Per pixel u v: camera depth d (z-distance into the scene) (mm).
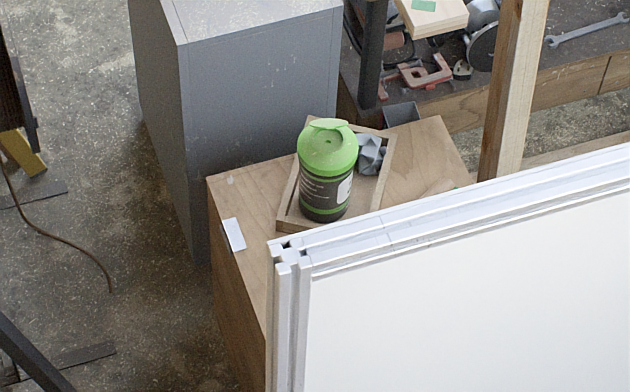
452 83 3555
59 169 3666
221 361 3369
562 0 3740
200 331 3413
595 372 2251
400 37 3587
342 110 3661
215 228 2998
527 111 3201
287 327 1646
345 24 3666
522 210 1602
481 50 3515
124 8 3984
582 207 1740
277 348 1686
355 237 1573
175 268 3510
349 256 1552
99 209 3600
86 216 3587
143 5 3098
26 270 3492
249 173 2945
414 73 3574
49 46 3896
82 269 3499
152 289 3474
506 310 1924
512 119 3204
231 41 2808
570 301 1974
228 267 2962
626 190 1650
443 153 2991
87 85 3824
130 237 3556
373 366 1928
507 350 2046
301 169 2755
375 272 1695
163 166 3574
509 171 3358
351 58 3603
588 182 1615
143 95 3587
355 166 2957
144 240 3553
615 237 1847
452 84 3553
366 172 2939
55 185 3630
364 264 1580
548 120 3812
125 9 3982
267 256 1575
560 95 3762
